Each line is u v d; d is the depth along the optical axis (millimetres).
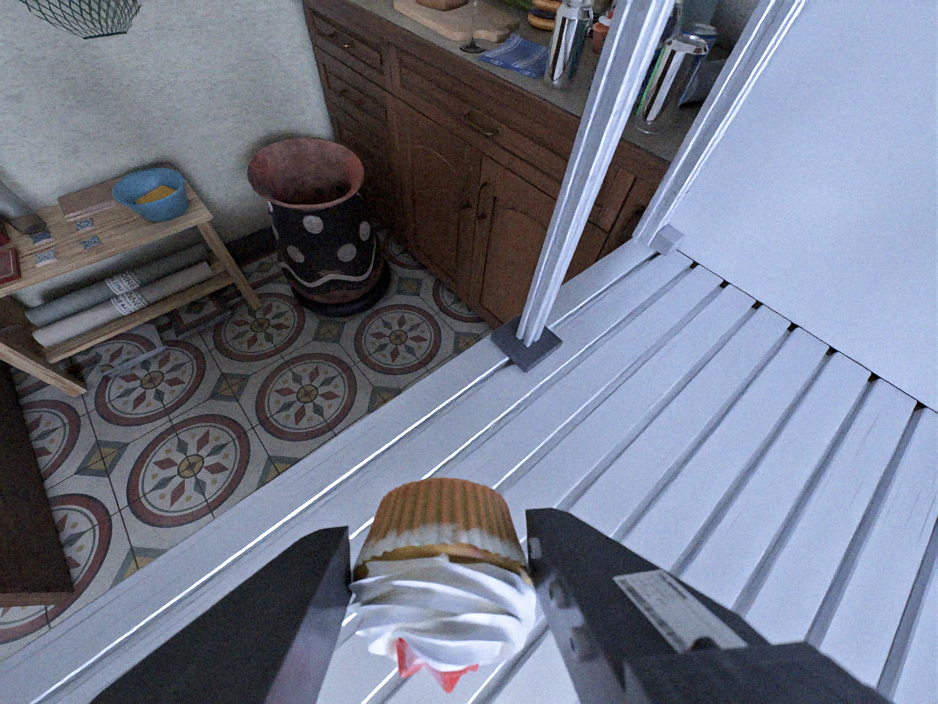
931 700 260
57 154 1072
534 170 824
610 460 359
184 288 1331
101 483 1101
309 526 303
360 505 314
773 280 453
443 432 354
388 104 1123
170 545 1020
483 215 1044
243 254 1648
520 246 1002
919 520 331
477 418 365
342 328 1473
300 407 1272
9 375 1266
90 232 1061
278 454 1177
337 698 245
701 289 485
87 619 262
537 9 910
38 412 1214
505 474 335
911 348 385
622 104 203
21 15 883
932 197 324
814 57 335
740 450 360
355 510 311
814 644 278
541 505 321
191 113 1213
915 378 395
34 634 899
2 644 886
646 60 190
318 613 94
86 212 1096
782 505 332
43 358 1163
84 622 261
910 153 321
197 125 1244
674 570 309
